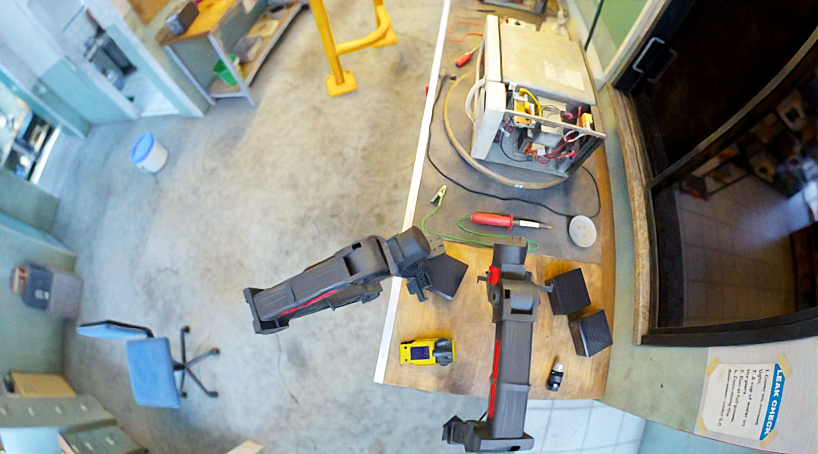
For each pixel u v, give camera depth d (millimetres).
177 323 1658
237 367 1564
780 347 153
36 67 1130
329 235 1831
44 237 1641
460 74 1081
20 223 1392
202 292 1731
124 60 2606
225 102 2295
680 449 831
